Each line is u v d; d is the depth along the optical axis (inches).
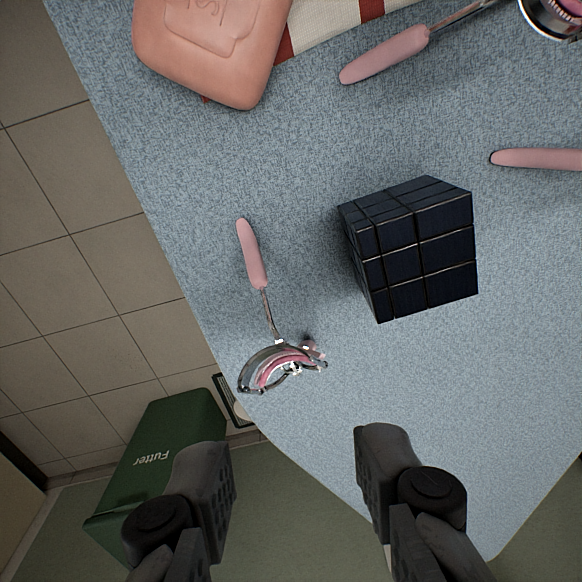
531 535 37.83
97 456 62.63
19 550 53.48
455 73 7.36
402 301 7.49
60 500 59.68
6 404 55.56
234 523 47.93
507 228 9.12
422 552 2.19
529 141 8.09
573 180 8.59
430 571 2.07
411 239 6.80
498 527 16.50
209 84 6.37
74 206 41.03
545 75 7.45
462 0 6.77
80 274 45.28
